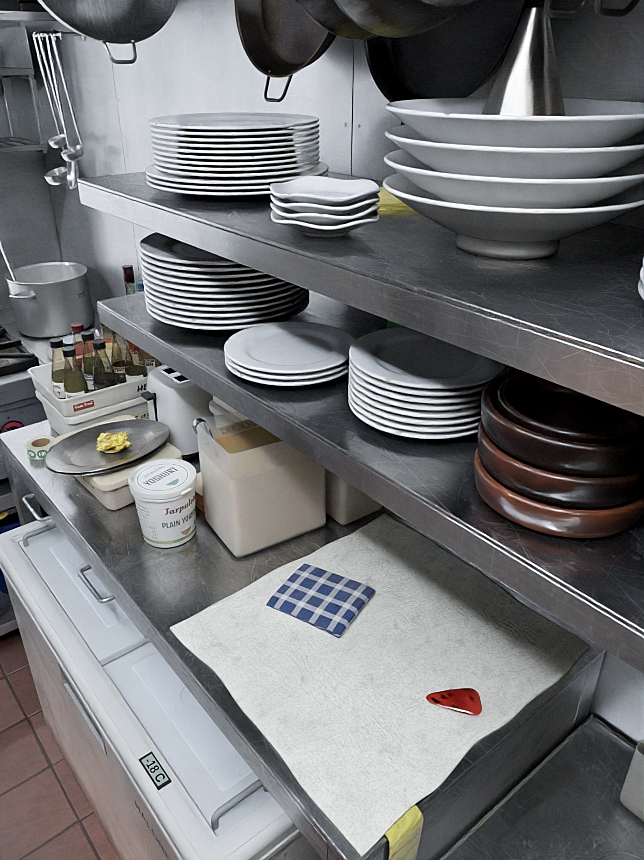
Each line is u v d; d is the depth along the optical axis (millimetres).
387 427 878
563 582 648
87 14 1311
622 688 1137
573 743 1156
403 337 976
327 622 1161
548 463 667
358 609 1193
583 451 646
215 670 1089
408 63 1062
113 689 1302
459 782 941
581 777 1102
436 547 1358
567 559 677
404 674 1081
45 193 2586
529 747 1075
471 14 964
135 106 1878
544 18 698
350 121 1263
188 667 1100
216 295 1156
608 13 590
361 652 1121
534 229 696
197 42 1562
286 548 1362
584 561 674
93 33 1309
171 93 1714
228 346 1068
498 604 1218
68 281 2312
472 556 736
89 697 1282
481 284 687
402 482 799
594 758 1132
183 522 1348
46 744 2020
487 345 632
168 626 1177
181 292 1171
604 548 692
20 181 2516
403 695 1046
